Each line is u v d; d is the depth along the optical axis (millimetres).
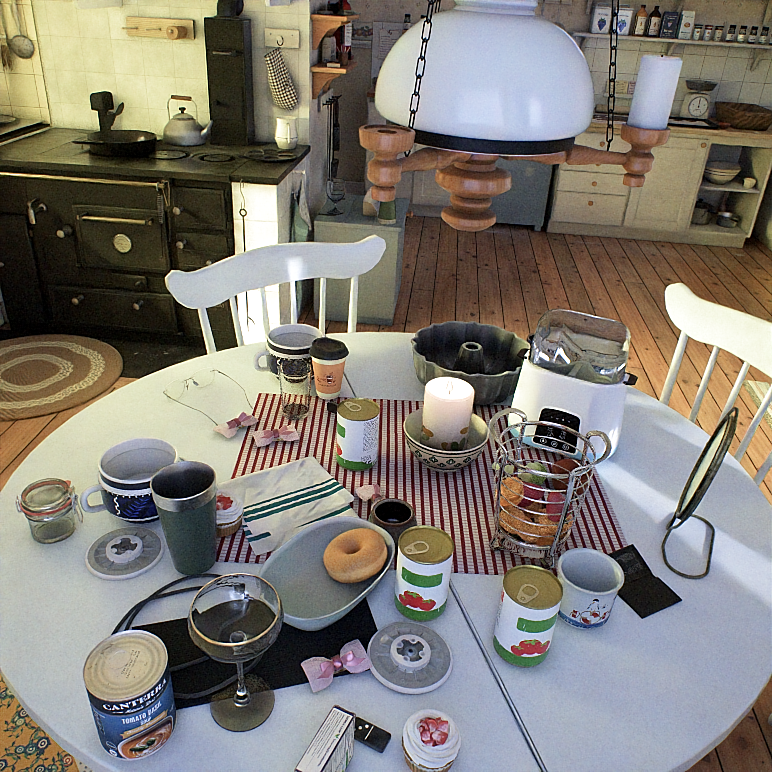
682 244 5099
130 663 766
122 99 3470
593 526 1172
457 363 1532
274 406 1450
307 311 3731
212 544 1026
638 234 5128
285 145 3359
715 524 1195
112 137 3262
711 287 4356
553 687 898
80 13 3298
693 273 4564
